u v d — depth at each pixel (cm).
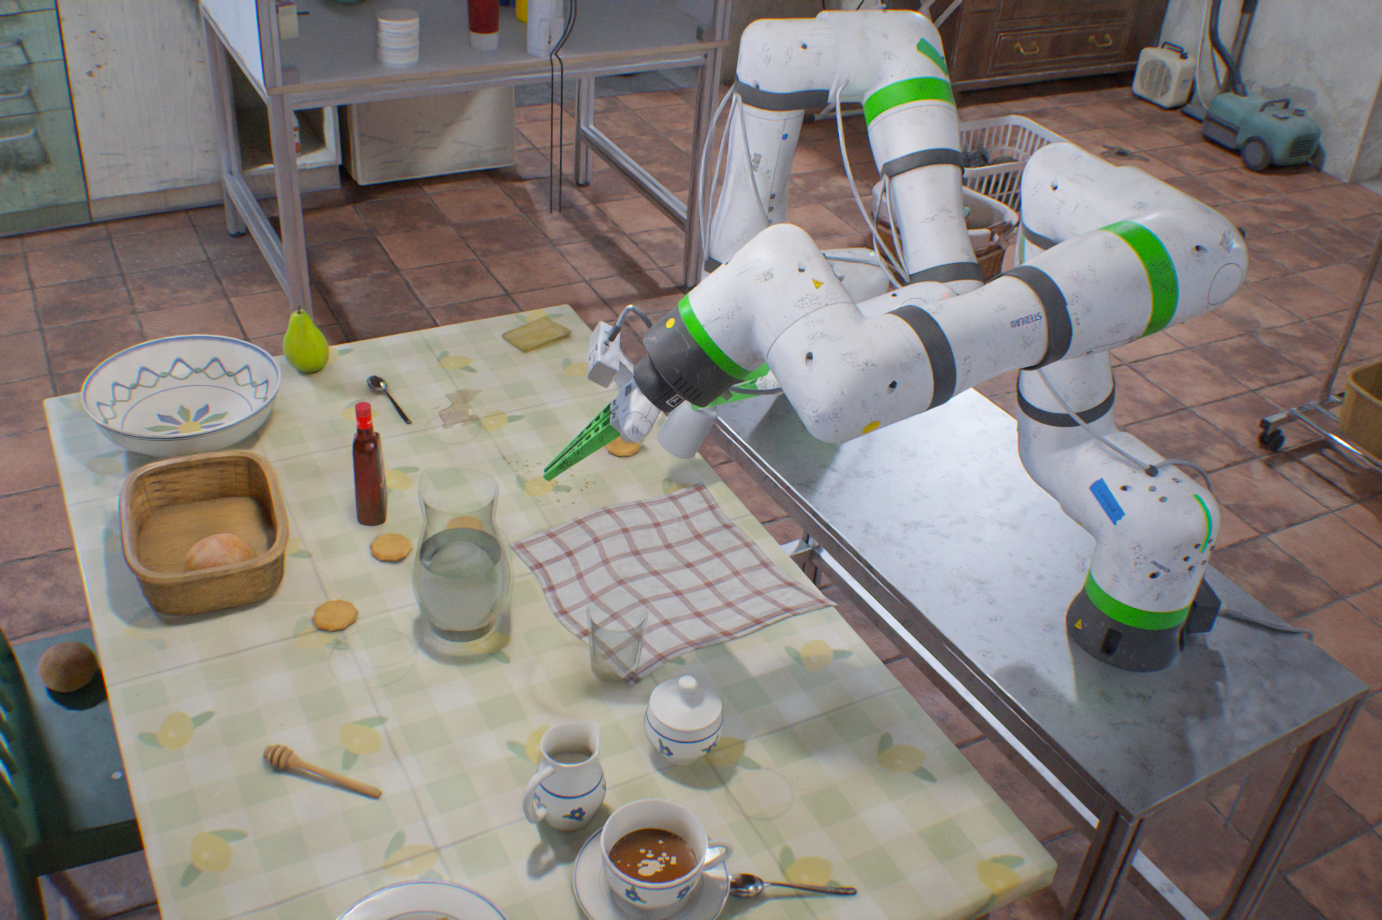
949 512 199.8
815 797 144.7
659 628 165.0
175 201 423.1
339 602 163.8
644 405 135.6
